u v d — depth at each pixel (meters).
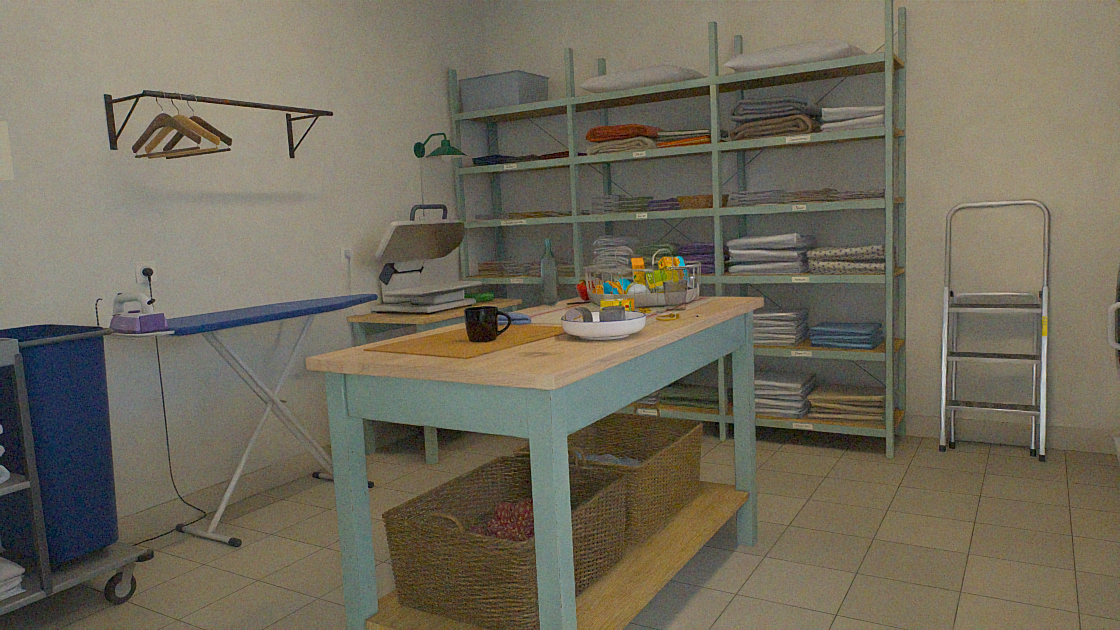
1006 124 3.637
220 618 2.477
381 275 4.221
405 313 4.105
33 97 2.817
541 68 4.869
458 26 4.848
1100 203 3.491
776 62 3.760
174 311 3.289
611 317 1.997
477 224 4.736
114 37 3.058
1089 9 3.424
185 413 3.340
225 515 3.388
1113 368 3.544
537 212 4.708
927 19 3.749
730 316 2.460
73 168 2.937
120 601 2.603
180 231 3.306
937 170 3.809
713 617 2.327
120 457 3.106
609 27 4.600
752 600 2.415
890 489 3.285
